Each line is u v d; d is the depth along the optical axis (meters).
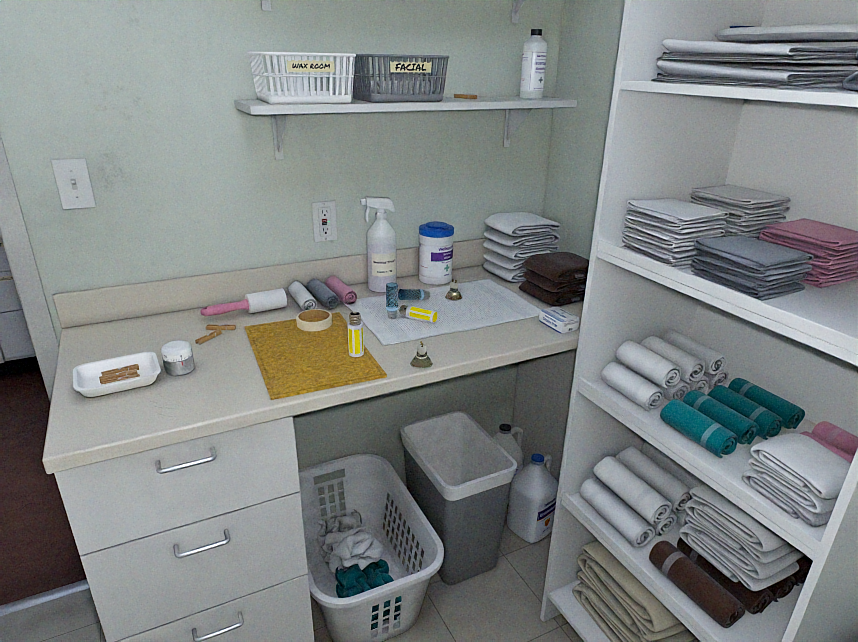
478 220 1.927
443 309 1.620
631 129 1.192
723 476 1.083
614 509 1.446
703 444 1.174
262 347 1.389
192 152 1.468
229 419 1.131
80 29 1.276
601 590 1.578
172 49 1.366
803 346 1.281
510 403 2.323
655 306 1.437
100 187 1.407
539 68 1.662
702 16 1.164
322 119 1.579
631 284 1.369
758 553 1.182
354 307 1.620
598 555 1.580
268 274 1.658
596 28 1.668
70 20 1.263
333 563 1.799
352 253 1.769
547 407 2.123
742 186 1.344
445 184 1.821
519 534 2.066
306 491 1.985
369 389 1.253
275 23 1.441
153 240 1.505
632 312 1.408
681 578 1.271
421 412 2.133
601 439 1.545
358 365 1.316
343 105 1.392
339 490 2.040
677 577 1.279
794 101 0.854
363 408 2.009
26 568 1.911
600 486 1.514
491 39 1.708
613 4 1.598
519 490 2.005
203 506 1.210
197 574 1.268
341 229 1.724
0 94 1.258
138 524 1.159
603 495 1.486
